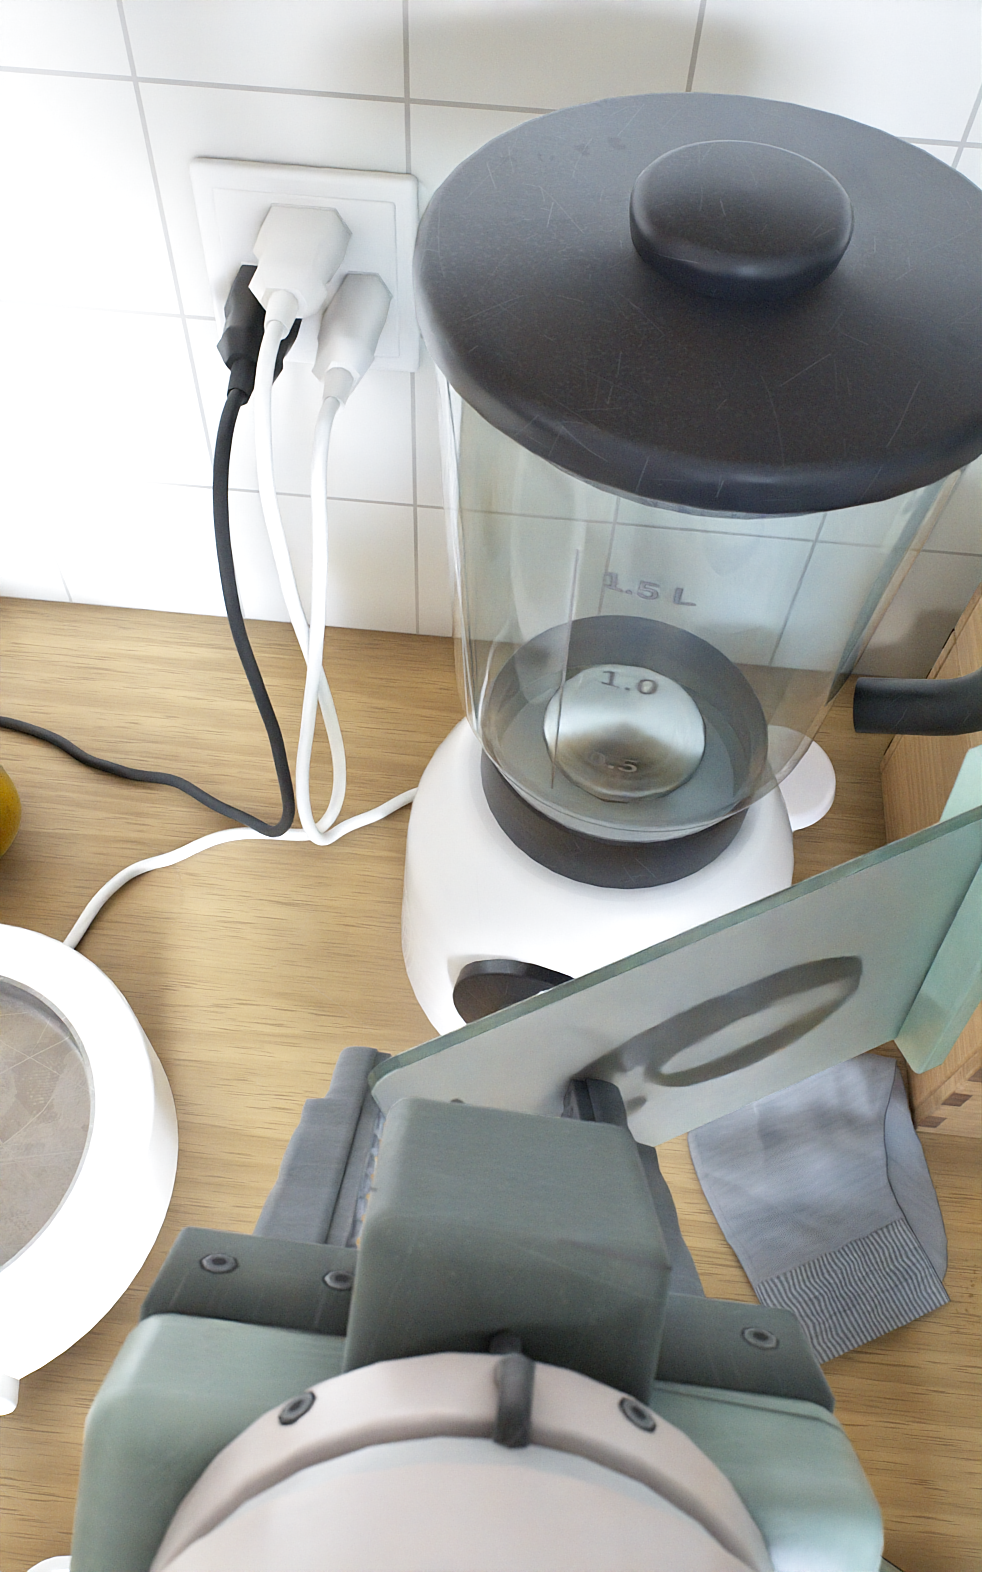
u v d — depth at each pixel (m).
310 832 0.580
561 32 0.413
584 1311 0.120
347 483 0.595
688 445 0.241
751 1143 0.525
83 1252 0.433
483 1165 0.136
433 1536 0.087
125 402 0.566
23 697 0.655
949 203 0.291
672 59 0.417
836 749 0.651
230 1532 0.095
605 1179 0.136
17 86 0.446
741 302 0.262
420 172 0.459
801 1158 0.518
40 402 0.571
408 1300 0.120
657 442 0.241
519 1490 0.093
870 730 0.380
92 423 0.579
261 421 0.427
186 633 0.683
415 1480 0.094
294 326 0.496
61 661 0.669
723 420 0.245
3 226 0.495
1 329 0.538
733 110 0.312
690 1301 0.155
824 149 0.302
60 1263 0.431
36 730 0.636
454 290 0.267
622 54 0.417
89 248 0.500
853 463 0.240
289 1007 0.561
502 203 0.285
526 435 0.252
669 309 0.263
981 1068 0.469
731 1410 0.132
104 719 0.648
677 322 0.260
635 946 0.436
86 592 0.684
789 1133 0.525
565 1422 0.107
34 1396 0.469
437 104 0.437
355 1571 0.085
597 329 0.259
